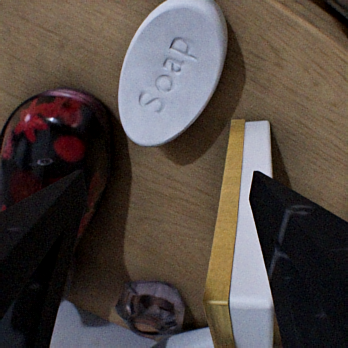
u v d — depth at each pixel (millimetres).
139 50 178
